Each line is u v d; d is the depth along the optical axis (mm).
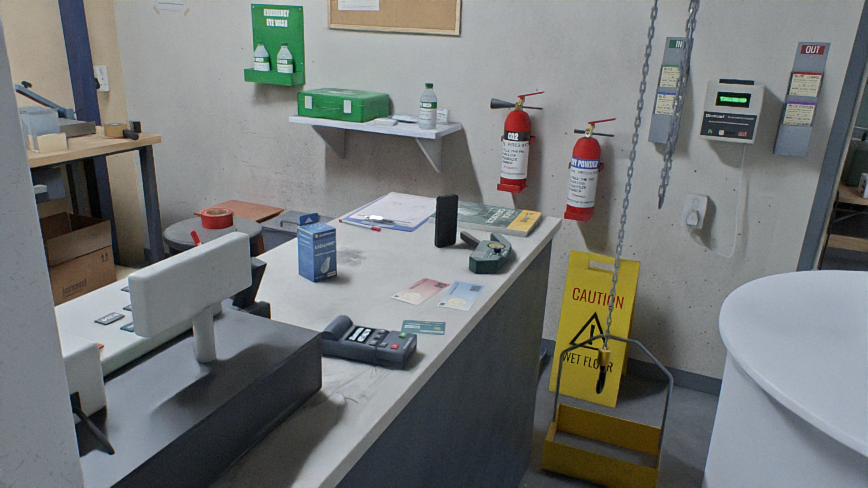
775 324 1730
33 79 3209
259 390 902
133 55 3587
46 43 3238
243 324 1042
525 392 2075
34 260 467
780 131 2374
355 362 1155
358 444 943
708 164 2562
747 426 1857
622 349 2662
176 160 3690
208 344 921
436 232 1714
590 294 2695
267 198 3506
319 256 1471
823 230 2482
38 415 492
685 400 2771
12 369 467
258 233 2358
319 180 3334
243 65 3314
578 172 2646
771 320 1752
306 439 945
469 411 1524
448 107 2931
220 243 922
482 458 1711
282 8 3119
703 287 2710
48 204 3388
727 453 1977
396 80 2995
